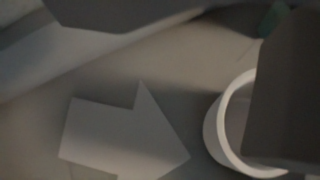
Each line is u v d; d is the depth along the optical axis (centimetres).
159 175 25.4
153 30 27.9
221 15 28.5
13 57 21.2
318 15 8.9
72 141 27.2
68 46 23.8
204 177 25.0
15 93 28.2
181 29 28.6
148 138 26.4
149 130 26.5
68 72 29.1
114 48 28.4
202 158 25.4
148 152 26.1
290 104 8.0
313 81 7.7
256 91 10.8
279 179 23.8
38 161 27.3
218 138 16.1
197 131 26.1
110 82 28.2
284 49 9.8
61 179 26.5
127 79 28.1
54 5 5.7
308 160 6.4
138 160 26.0
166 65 27.9
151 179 25.4
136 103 27.3
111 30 5.2
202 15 28.7
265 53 11.5
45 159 27.2
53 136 27.7
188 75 27.4
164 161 25.7
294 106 7.8
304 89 7.8
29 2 18.8
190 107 26.7
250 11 28.2
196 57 27.7
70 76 28.9
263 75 10.8
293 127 7.4
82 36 23.2
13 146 28.0
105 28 5.3
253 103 10.6
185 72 27.5
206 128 21.6
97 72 28.7
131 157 26.1
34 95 29.0
